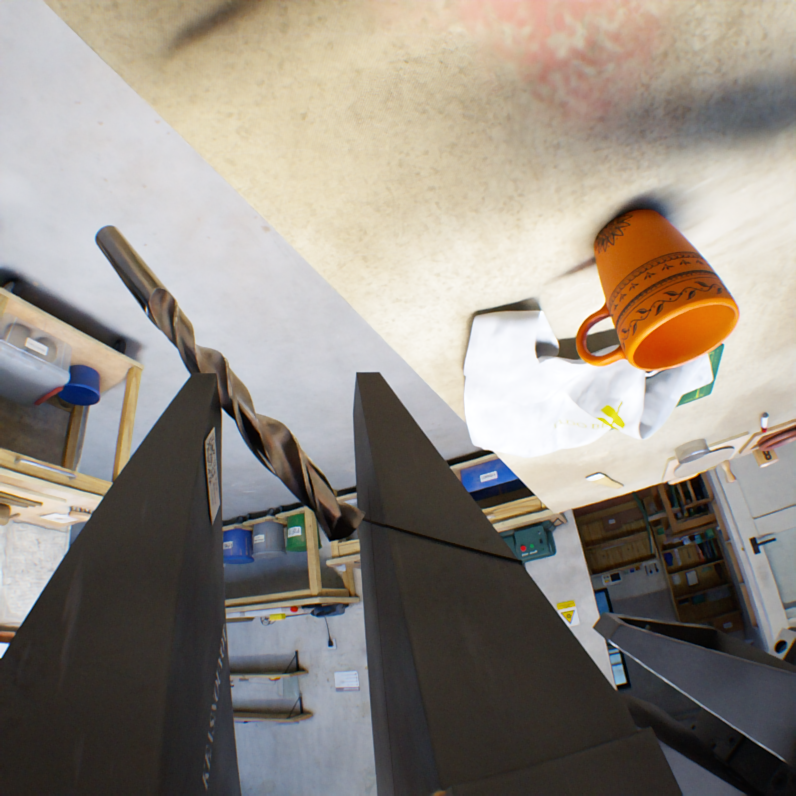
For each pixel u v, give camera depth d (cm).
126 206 105.9
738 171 26.7
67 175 94.1
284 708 323.4
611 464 88.3
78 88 77.4
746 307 42.6
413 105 21.5
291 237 28.3
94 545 5.6
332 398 211.7
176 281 132.7
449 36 18.5
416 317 37.5
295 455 8.8
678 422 72.2
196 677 5.6
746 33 18.3
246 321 154.9
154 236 116.3
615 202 28.7
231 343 164.4
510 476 284.7
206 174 103.0
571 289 36.8
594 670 5.1
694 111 22.6
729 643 13.4
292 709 308.7
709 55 19.5
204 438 7.6
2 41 64.7
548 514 256.7
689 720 454.8
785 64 19.7
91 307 135.1
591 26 18.3
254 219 117.9
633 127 23.6
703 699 8.8
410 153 24.1
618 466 90.8
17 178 90.9
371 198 26.5
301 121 21.5
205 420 7.9
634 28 18.4
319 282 143.6
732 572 481.8
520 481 308.4
